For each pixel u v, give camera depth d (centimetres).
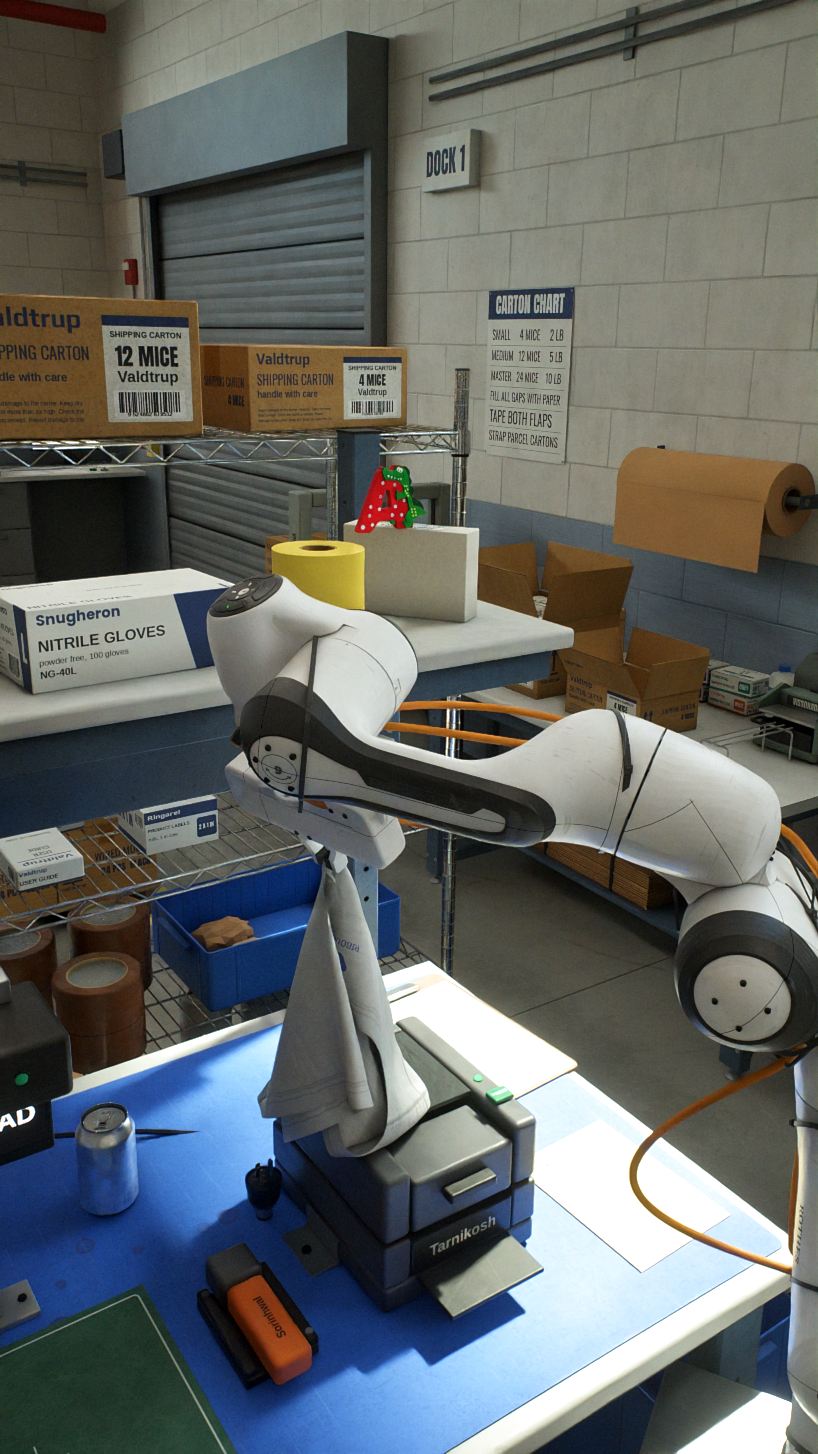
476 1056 165.6
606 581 360.0
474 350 469.6
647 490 367.5
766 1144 284.4
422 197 482.4
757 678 348.4
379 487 145.0
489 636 142.8
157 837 194.5
